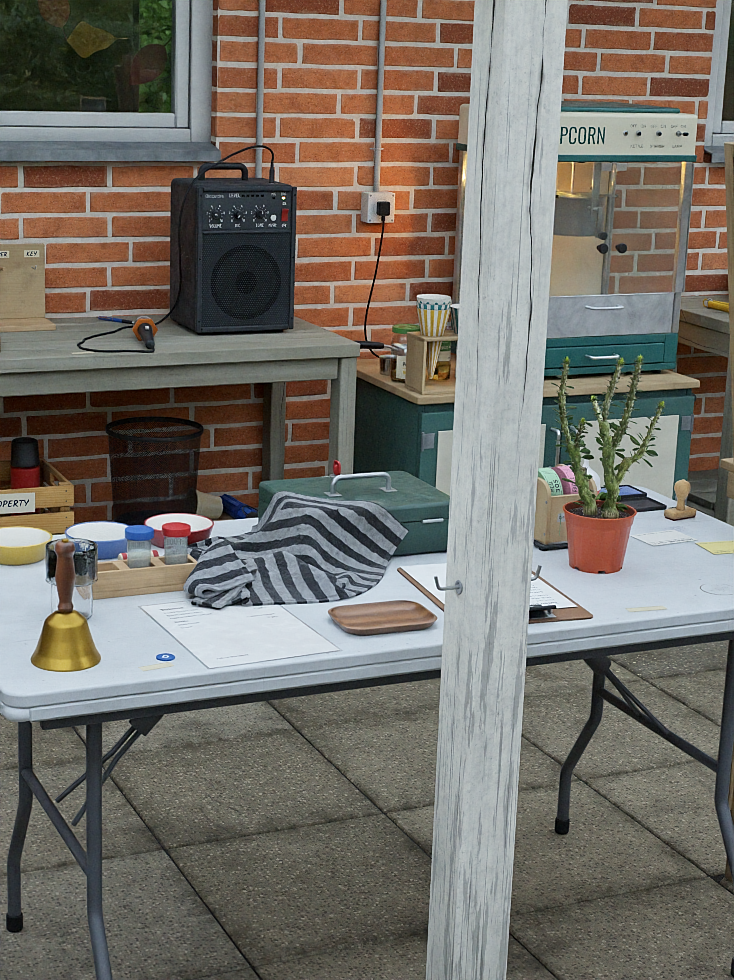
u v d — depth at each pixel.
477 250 2.470
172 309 4.666
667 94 5.375
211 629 2.733
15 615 2.767
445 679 2.661
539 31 2.376
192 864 3.577
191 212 4.507
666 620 2.884
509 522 2.549
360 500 3.102
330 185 4.988
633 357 4.970
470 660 2.584
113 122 4.745
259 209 4.532
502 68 2.370
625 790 4.003
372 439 4.912
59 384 4.256
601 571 3.105
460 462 2.565
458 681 2.622
